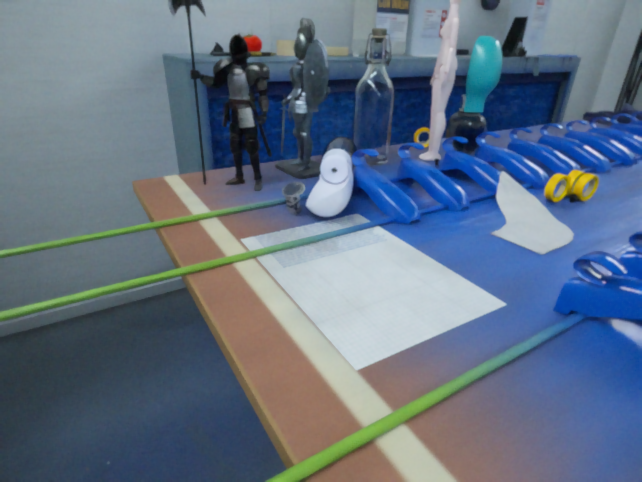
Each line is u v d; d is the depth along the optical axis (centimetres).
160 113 140.8
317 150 151.8
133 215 150.0
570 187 60.9
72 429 110.0
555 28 231.0
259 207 55.4
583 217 55.6
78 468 100.2
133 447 105.6
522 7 191.9
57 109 125.0
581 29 242.4
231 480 98.5
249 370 28.8
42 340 141.1
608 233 51.1
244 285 38.5
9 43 113.2
